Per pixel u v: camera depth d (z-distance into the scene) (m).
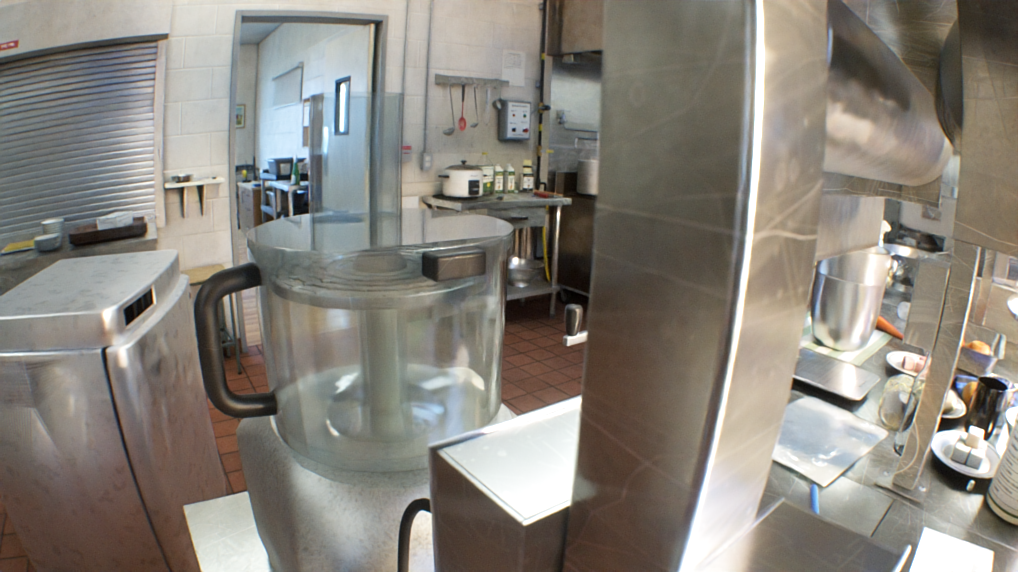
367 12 3.216
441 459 0.172
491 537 0.155
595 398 0.133
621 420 0.126
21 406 0.970
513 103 3.986
